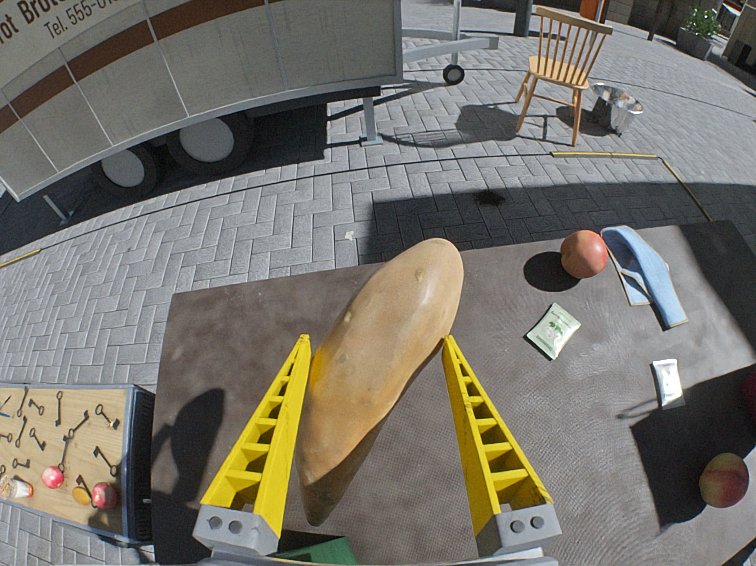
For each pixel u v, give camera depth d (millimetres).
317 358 168
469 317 476
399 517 331
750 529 217
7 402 788
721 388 359
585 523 298
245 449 103
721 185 1847
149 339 1352
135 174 1809
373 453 377
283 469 110
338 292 511
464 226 1630
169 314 501
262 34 1274
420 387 423
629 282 489
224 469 93
